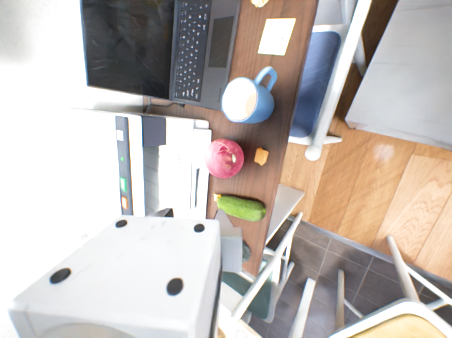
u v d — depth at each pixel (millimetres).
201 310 60
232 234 114
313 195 1048
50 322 56
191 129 414
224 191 495
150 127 333
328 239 1038
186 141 409
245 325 539
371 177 870
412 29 249
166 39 479
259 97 299
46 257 568
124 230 93
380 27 767
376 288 934
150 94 503
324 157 979
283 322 1327
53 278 64
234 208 425
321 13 647
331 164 965
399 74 263
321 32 521
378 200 869
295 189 1097
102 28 393
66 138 532
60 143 524
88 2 367
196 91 479
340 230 992
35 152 486
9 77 419
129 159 313
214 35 416
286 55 341
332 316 1098
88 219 491
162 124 353
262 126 395
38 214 525
